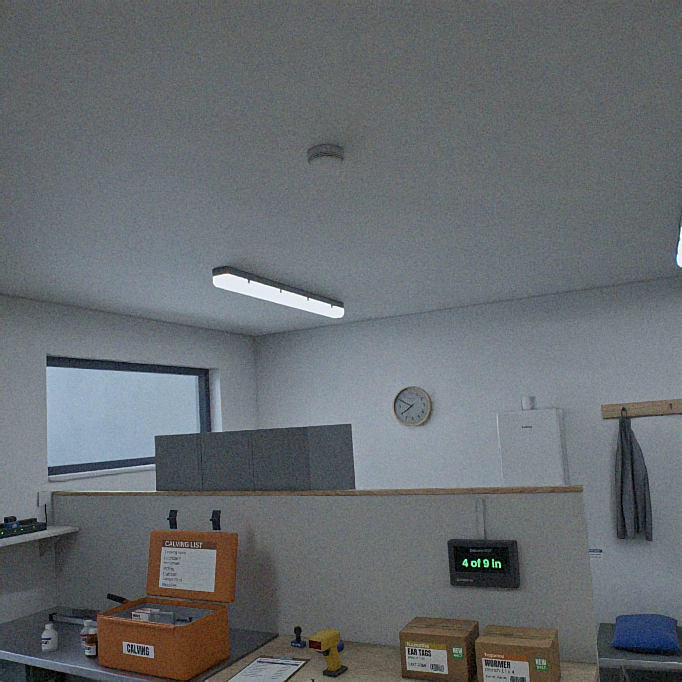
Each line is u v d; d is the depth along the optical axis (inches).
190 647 89.16
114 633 94.17
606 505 159.58
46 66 51.71
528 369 171.54
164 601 103.81
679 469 152.67
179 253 110.03
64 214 86.85
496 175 83.23
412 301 169.28
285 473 110.40
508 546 89.57
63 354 142.52
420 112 64.68
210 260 115.92
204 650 91.71
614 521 158.37
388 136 69.83
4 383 128.09
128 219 90.89
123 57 51.46
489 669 78.30
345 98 60.92
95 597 127.26
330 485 114.22
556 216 102.45
